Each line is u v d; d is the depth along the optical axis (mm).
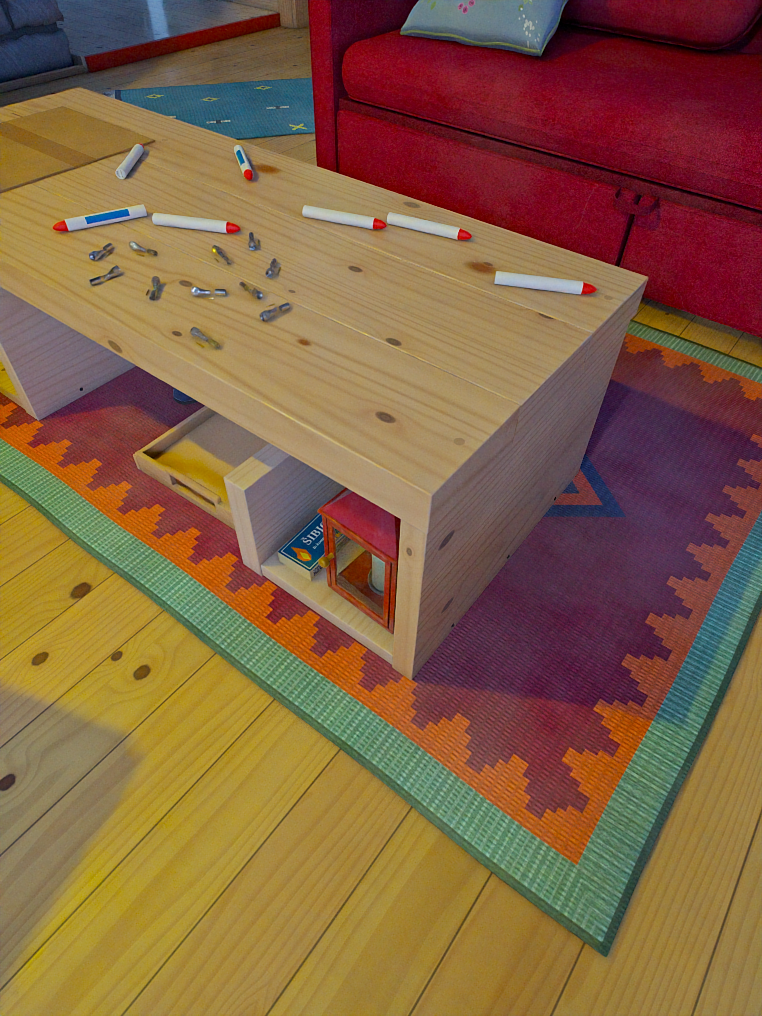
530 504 1004
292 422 694
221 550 1065
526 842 776
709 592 1030
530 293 880
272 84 2792
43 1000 669
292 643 951
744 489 1189
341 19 1690
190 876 749
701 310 1518
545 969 697
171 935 710
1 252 923
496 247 969
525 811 800
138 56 2997
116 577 1031
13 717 872
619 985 689
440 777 825
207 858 762
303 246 956
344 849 772
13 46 2637
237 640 952
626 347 1494
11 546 1068
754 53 1743
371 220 987
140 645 950
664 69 1600
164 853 765
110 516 1109
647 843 778
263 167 1155
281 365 755
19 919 717
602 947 706
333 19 1674
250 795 811
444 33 1691
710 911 737
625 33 1764
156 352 790
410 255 945
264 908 729
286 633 962
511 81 1501
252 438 1237
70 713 878
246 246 952
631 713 890
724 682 925
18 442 1229
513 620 987
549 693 907
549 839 779
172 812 796
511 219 1677
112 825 784
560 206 1580
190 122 2445
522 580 1038
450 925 722
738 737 877
